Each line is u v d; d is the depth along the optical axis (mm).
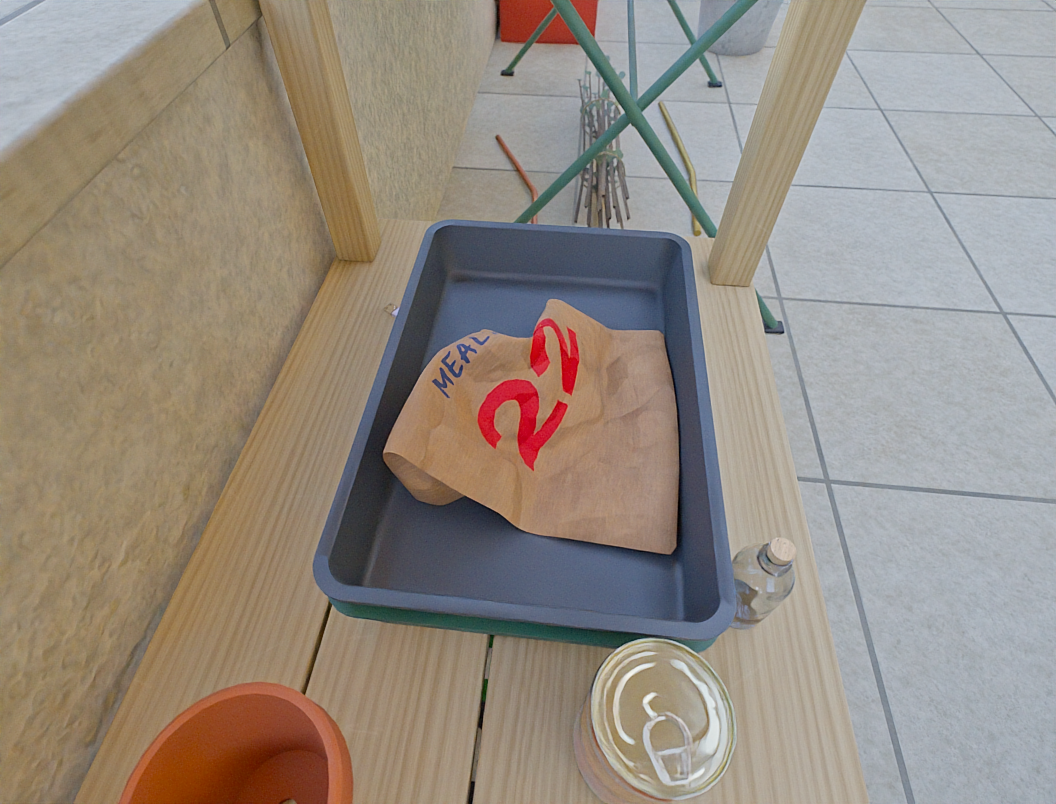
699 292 646
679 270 544
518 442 453
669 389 490
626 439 474
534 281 606
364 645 413
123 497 398
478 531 430
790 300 1078
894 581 745
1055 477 839
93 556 376
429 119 1125
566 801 356
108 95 340
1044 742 633
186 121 431
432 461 393
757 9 1648
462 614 340
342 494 388
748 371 573
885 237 1196
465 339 433
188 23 403
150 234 403
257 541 464
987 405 922
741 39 1718
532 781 362
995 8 1995
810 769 365
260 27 518
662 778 272
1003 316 1048
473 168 1373
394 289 653
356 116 757
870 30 1881
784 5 2026
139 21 385
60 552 350
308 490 493
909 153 1403
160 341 422
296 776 358
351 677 400
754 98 1588
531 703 390
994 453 866
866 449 871
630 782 269
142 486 416
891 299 1078
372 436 424
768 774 364
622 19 1955
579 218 1245
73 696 369
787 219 1237
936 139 1443
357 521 400
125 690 415
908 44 1809
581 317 517
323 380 570
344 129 566
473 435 421
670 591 401
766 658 406
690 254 546
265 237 556
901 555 767
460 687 396
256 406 565
